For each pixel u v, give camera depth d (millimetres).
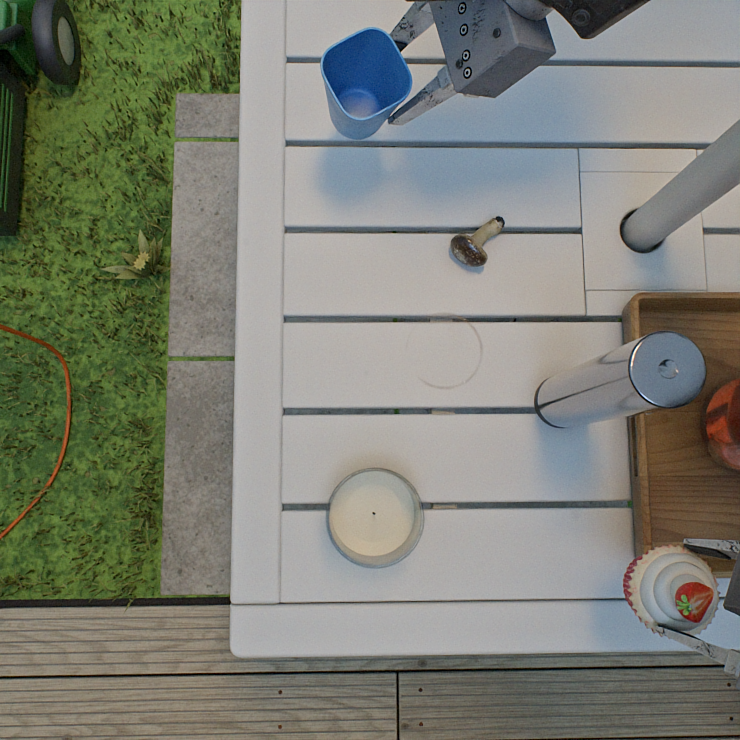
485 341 695
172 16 1504
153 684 1324
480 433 683
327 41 732
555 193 718
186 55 1494
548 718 1337
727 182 548
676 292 674
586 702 1343
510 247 709
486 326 697
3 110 1331
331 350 690
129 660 1328
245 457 673
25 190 1445
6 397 1389
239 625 652
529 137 725
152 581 1352
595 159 724
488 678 1343
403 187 714
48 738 1306
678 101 735
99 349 1407
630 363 454
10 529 1348
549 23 742
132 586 1322
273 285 695
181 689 1324
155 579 1352
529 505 1388
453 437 682
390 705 1332
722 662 473
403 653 654
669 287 708
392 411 1405
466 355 693
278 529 665
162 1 1508
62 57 1379
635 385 452
